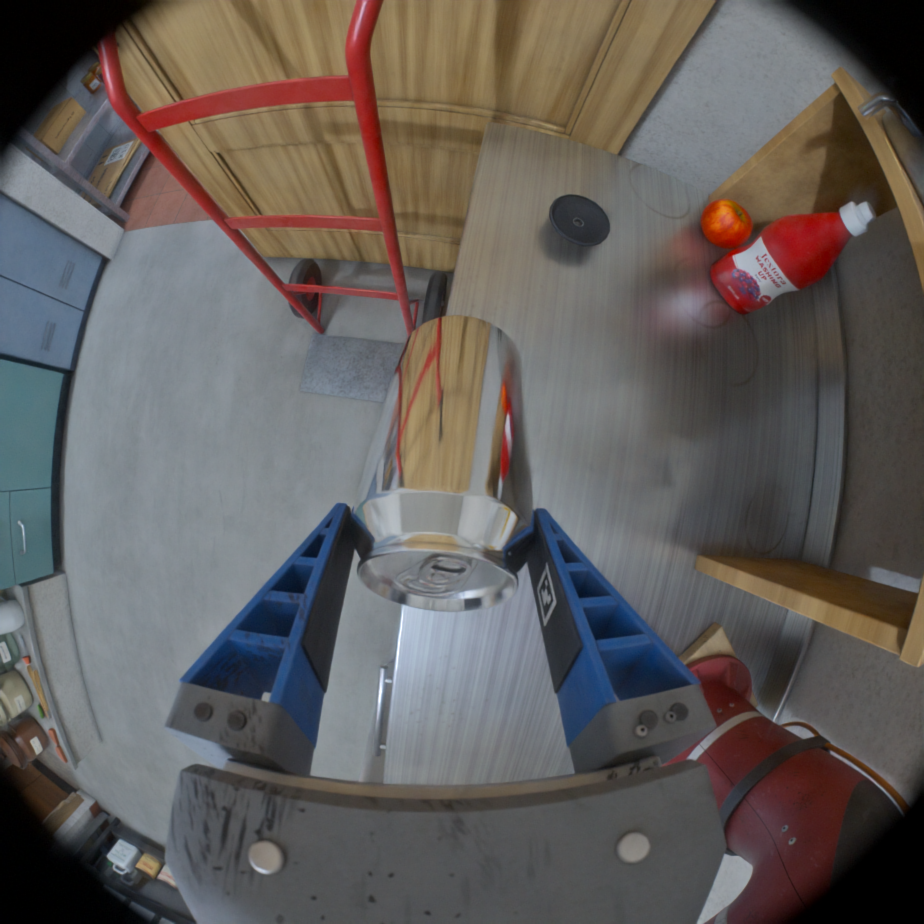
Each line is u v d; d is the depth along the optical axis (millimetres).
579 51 331
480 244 348
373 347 1177
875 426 297
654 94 367
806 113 168
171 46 239
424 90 457
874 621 142
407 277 1188
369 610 1189
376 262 1162
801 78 220
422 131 556
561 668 93
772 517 382
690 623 373
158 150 276
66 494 1061
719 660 350
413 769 347
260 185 731
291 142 573
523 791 58
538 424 354
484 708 353
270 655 76
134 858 836
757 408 378
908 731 144
